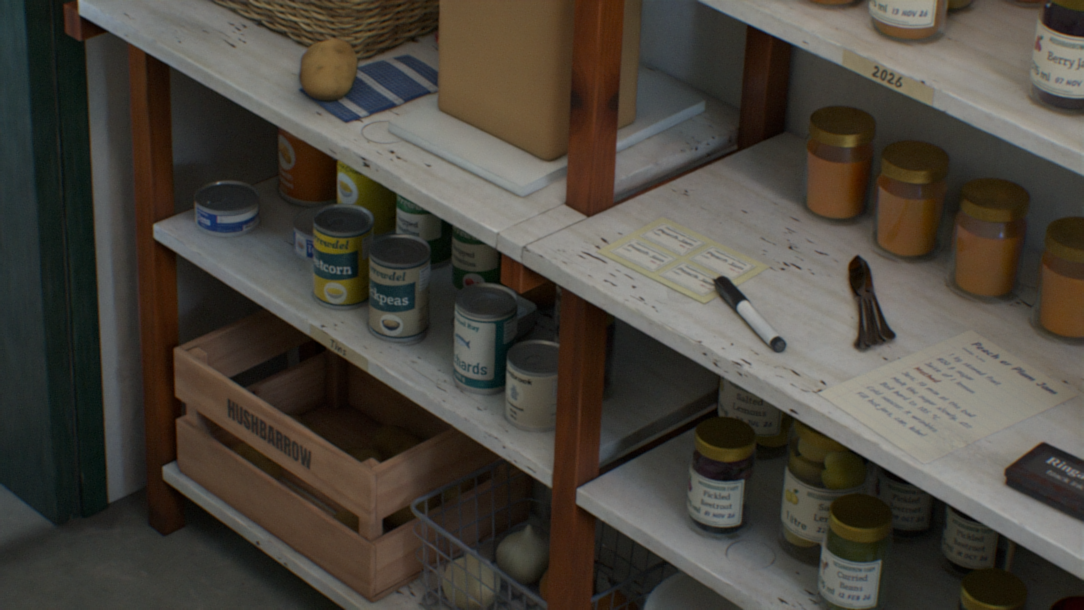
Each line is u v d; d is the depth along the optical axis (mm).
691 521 3160
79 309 3820
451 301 3556
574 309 3104
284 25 3376
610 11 2922
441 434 3622
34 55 3605
